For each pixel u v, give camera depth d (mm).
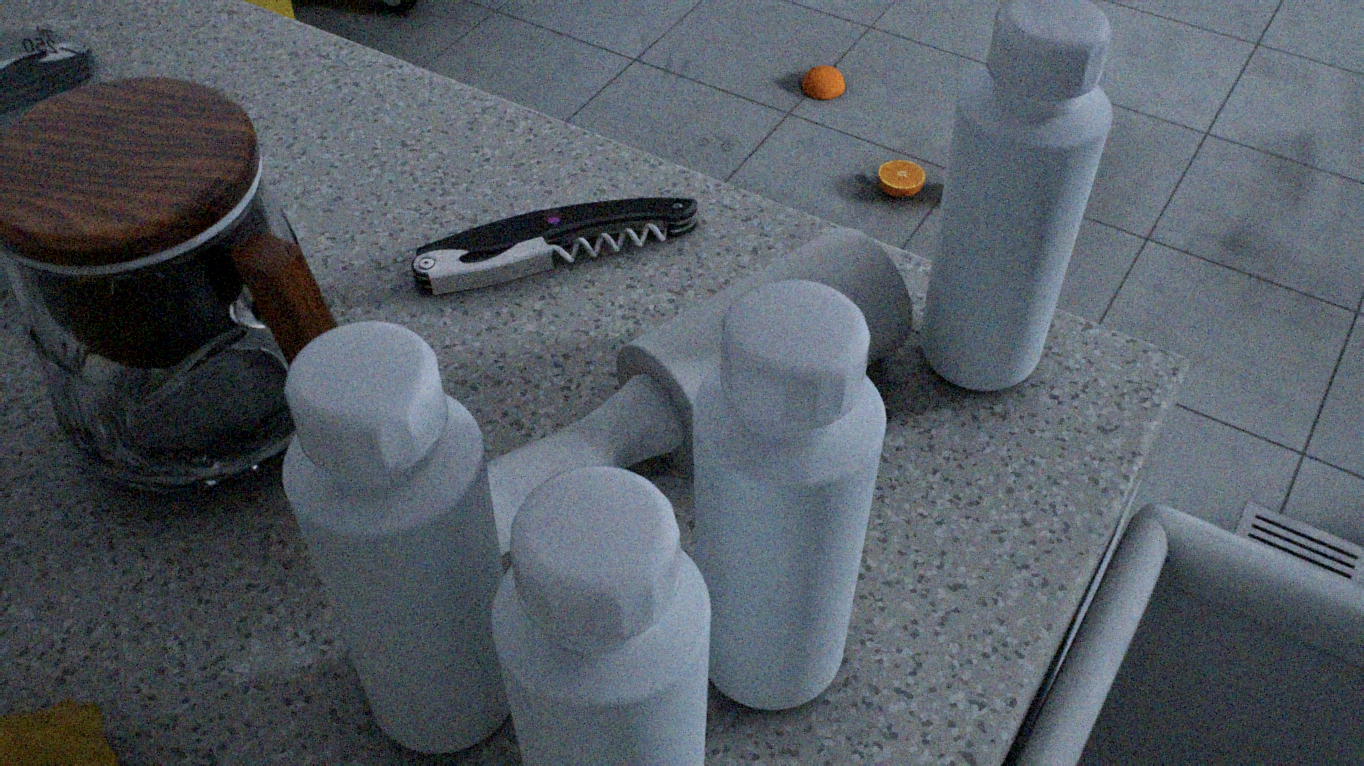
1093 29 398
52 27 676
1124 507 489
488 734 398
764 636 373
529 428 491
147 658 425
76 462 481
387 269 551
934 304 484
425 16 2352
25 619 435
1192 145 2091
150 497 470
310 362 304
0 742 374
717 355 448
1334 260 1906
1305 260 1906
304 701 415
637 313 533
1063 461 480
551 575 265
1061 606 438
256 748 404
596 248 554
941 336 488
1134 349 518
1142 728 565
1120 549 488
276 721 410
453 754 402
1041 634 430
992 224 438
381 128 617
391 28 2326
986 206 434
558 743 297
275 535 458
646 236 565
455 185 588
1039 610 437
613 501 276
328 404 296
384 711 383
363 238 564
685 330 454
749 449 325
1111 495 469
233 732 407
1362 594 471
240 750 403
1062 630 436
